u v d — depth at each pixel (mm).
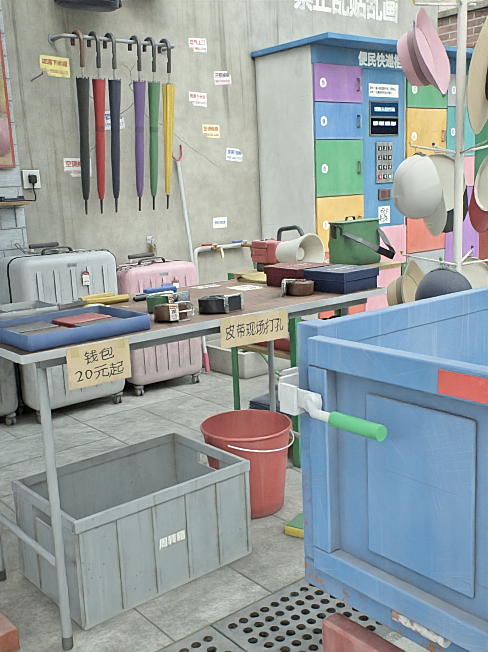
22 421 3424
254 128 4339
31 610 1882
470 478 731
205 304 1854
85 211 3676
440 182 2280
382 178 4393
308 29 4502
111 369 1612
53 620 1834
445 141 4669
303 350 908
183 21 3949
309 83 3967
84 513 2151
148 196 3948
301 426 934
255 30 4254
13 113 3444
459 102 2330
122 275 3621
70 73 3592
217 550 2027
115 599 1830
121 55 3748
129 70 3786
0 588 1994
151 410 3497
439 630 779
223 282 2442
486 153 2707
